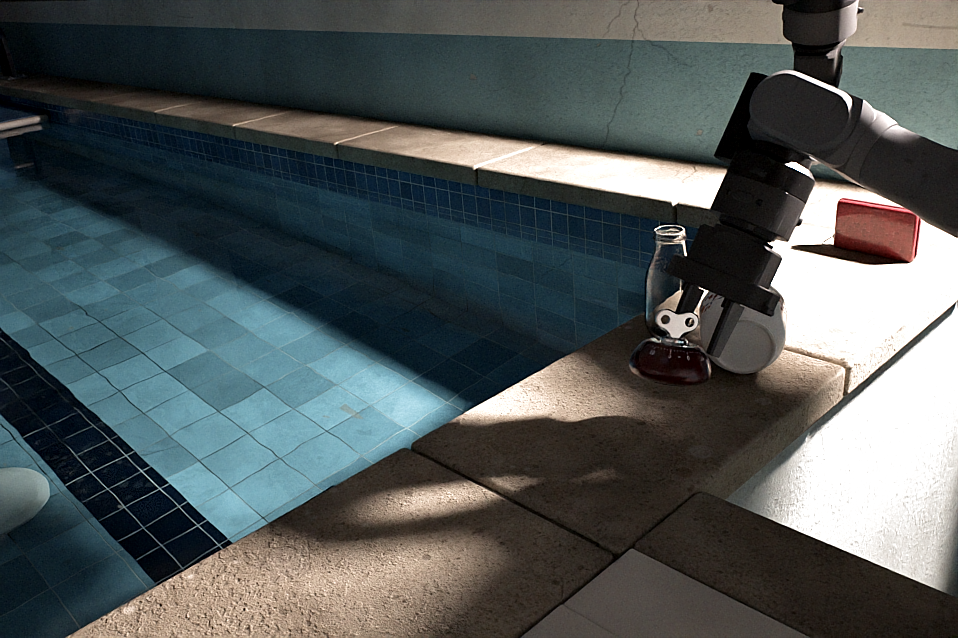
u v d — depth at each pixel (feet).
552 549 2.670
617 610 2.417
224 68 10.840
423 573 2.623
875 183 2.826
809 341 3.750
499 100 7.716
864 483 4.254
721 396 3.399
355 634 2.420
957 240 4.633
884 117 2.804
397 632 2.413
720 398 3.386
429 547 2.730
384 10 8.389
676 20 6.231
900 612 2.316
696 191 5.843
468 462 3.139
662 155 6.699
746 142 3.144
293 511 2.963
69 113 12.709
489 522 2.816
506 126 7.762
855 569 2.476
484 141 7.636
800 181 2.973
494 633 2.378
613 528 2.735
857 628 2.279
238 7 10.161
